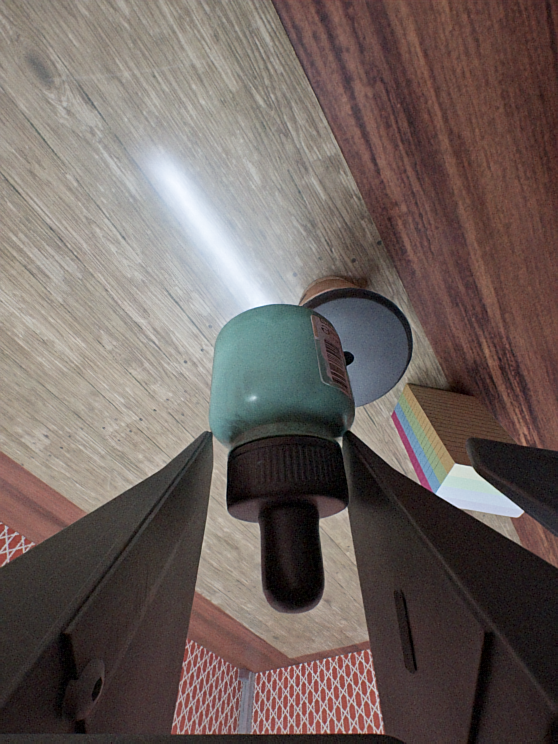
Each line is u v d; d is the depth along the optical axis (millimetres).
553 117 223
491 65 211
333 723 596
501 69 212
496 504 252
